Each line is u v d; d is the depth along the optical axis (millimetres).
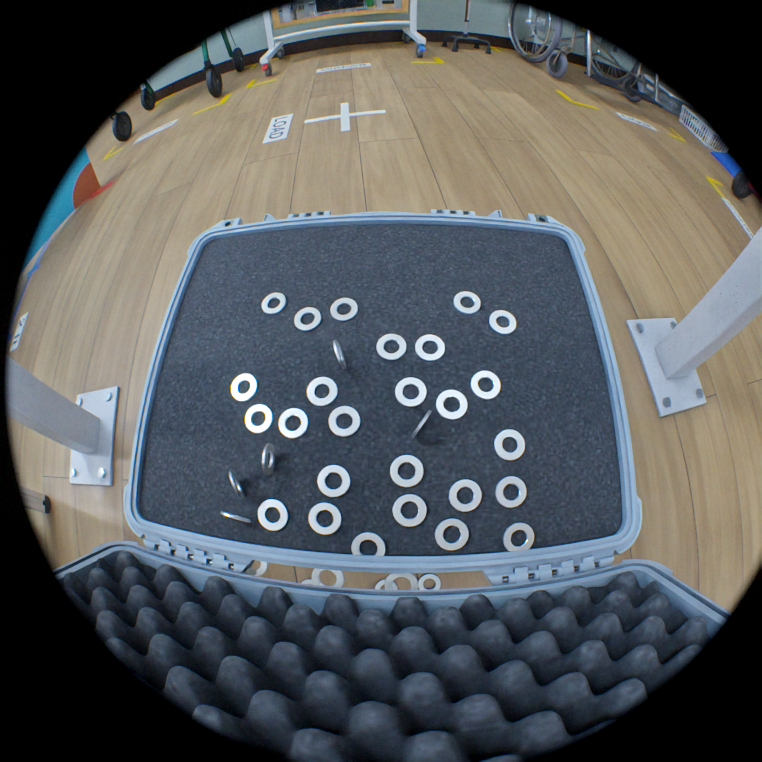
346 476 305
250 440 319
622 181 749
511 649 178
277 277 393
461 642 198
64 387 501
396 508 295
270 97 968
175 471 304
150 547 259
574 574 255
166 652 123
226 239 423
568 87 1103
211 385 341
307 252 407
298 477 307
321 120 833
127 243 654
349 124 812
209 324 370
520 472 310
